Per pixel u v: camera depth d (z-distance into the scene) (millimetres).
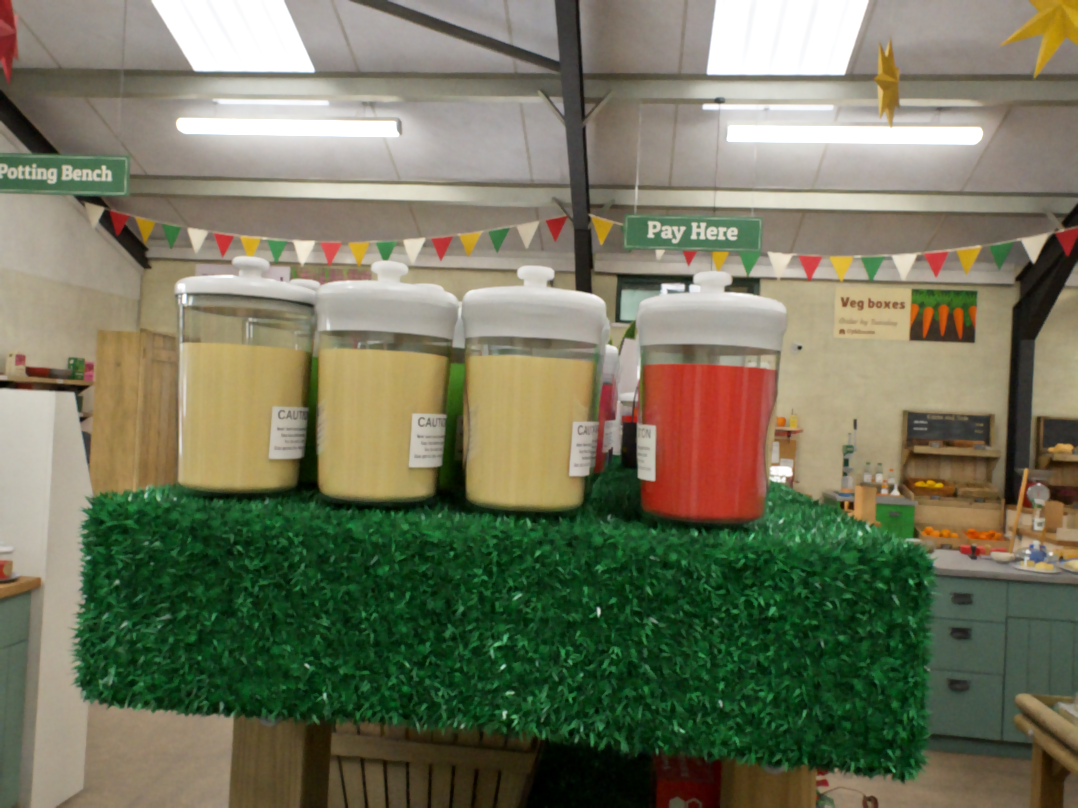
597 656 538
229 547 566
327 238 8867
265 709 565
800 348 8276
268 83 6745
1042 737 2767
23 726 3053
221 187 8082
